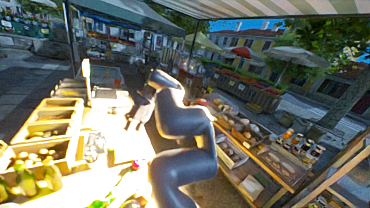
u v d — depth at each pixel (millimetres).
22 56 4250
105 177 712
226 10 1892
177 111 294
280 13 1550
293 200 1482
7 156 593
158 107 324
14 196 540
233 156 1897
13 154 633
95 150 827
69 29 1984
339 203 1123
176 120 281
